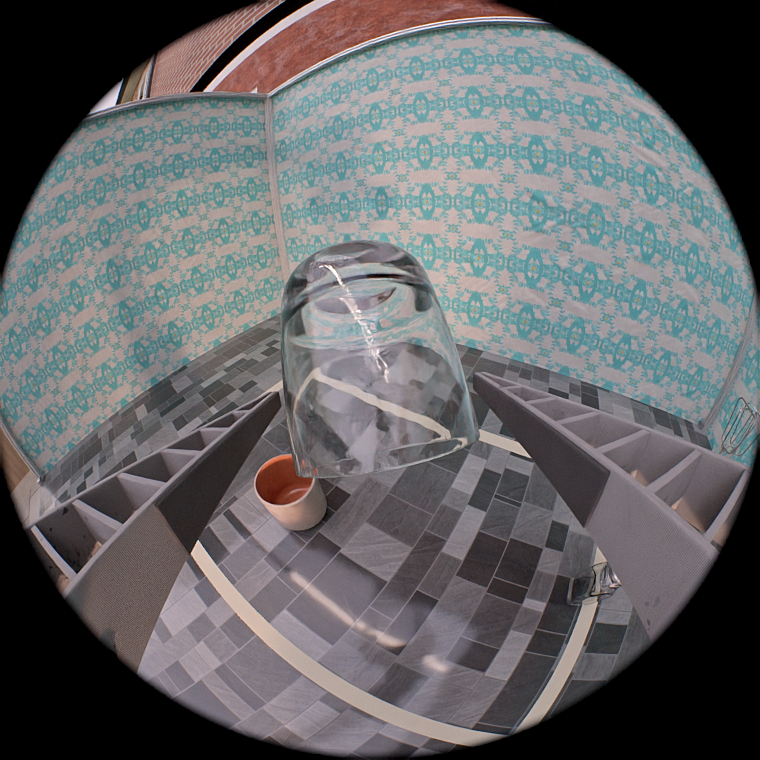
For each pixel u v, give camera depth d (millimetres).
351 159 568
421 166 492
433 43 249
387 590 237
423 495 348
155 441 436
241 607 203
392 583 245
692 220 171
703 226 153
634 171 220
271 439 452
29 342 219
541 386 522
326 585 243
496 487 342
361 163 562
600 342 455
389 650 171
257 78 615
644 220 264
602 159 255
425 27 208
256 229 778
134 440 433
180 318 658
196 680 87
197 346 736
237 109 482
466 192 476
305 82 452
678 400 345
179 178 475
